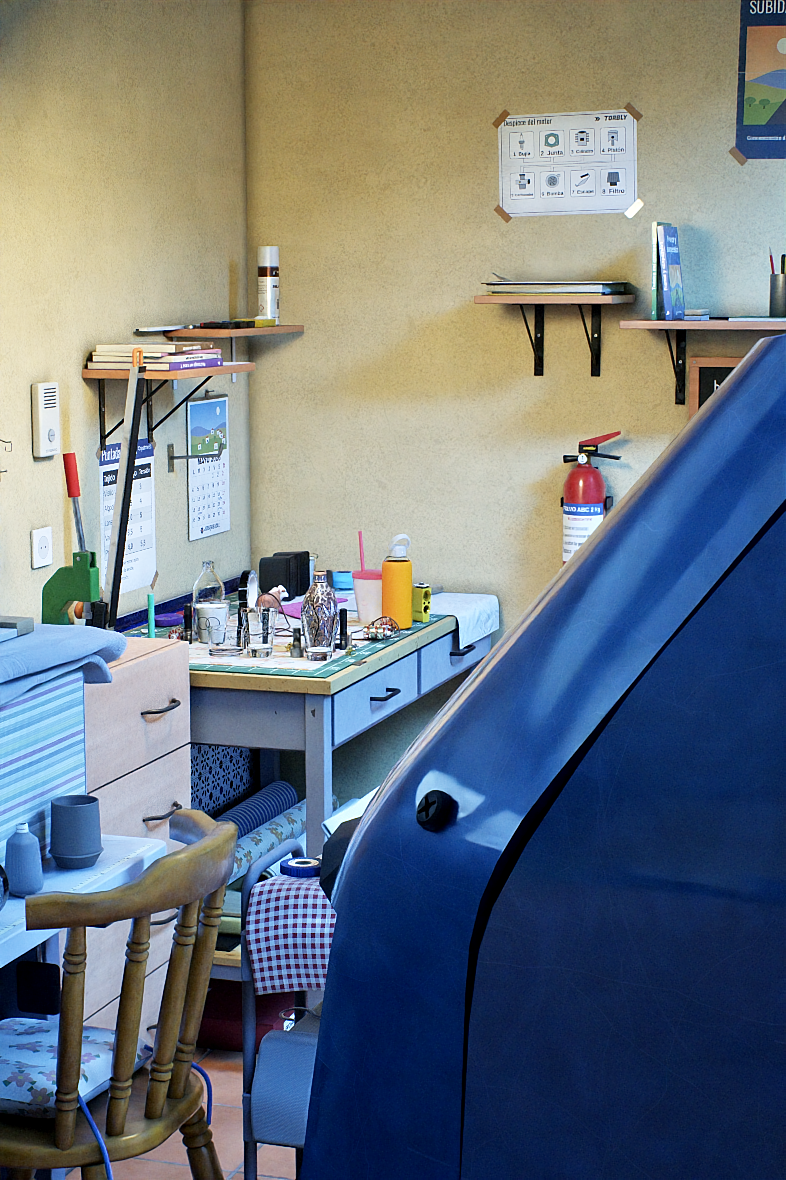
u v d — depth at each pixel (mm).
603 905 471
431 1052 506
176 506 5439
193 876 3186
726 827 458
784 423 493
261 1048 3453
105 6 4941
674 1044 458
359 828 559
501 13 5495
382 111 5630
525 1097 482
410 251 5658
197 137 5460
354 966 530
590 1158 471
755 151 5339
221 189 5620
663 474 521
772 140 5322
